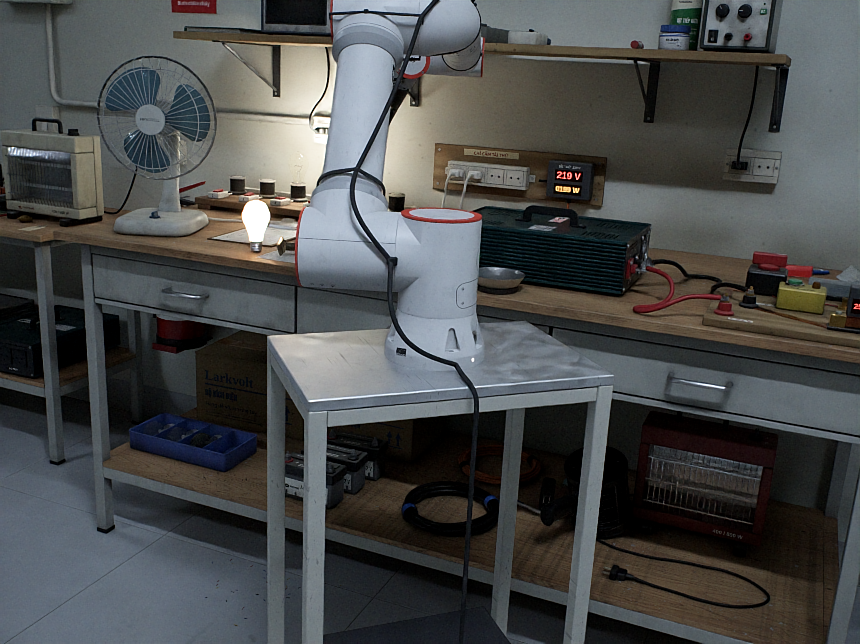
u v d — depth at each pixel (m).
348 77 1.353
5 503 2.385
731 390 1.548
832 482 2.089
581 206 2.249
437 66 1.809
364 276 1.247
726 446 1.891
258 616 1.956
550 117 2.227
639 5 2.082
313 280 1.262
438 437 2.429
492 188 2.317
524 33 1.942
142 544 2.219
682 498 2.026
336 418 1.142
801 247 2.065
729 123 2.065
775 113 1.967
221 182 2.668
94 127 2.811
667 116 2.116
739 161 2.039
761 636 1.641
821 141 1.997
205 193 2.700
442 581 2.125
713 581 1.813
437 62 1.803
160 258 1.981
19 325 2.743
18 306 2.965
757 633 1.649
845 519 2.171
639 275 1.828
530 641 1.917
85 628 1.886
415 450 2.299
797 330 1.461
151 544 2.222
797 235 2.063
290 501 2.055
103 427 2.190
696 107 2.085
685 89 2.085
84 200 2.510
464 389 1.195
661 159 2.144
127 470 2.177
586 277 1.703
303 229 1.239
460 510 2.053
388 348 1.293
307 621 1.209
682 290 1.765
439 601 2.044
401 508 2.048
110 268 2.048
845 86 1.952
